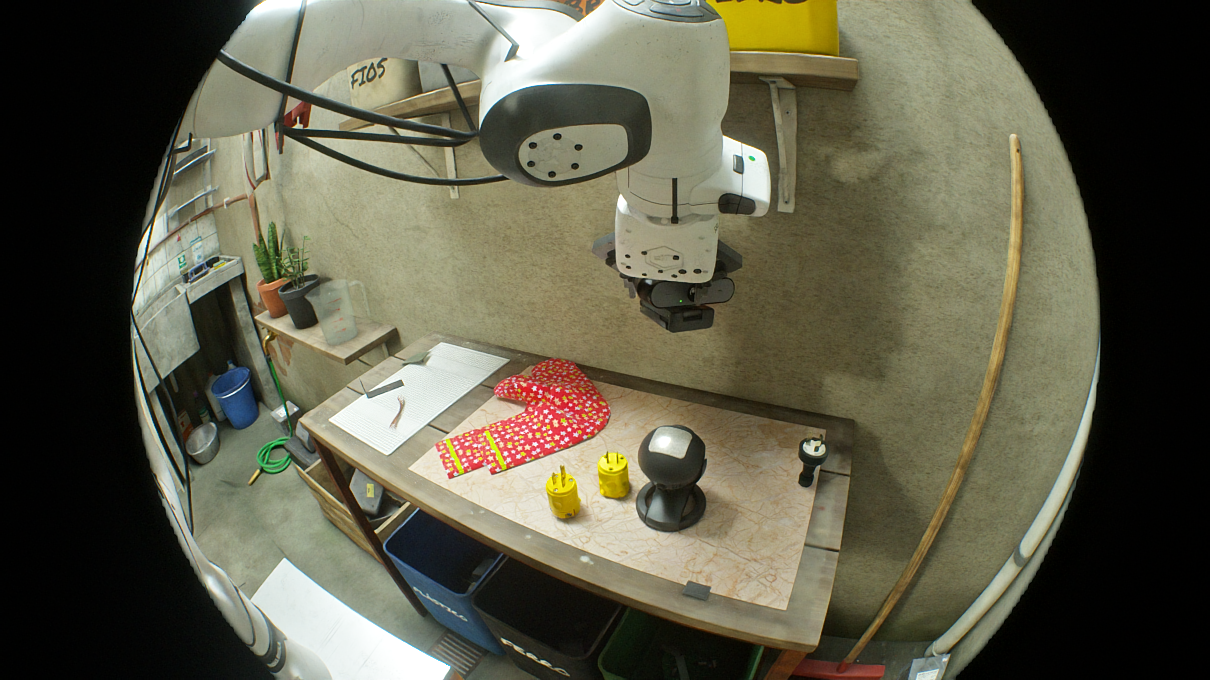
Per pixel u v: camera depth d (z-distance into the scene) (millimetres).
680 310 559
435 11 263
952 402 588
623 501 577
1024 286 459
